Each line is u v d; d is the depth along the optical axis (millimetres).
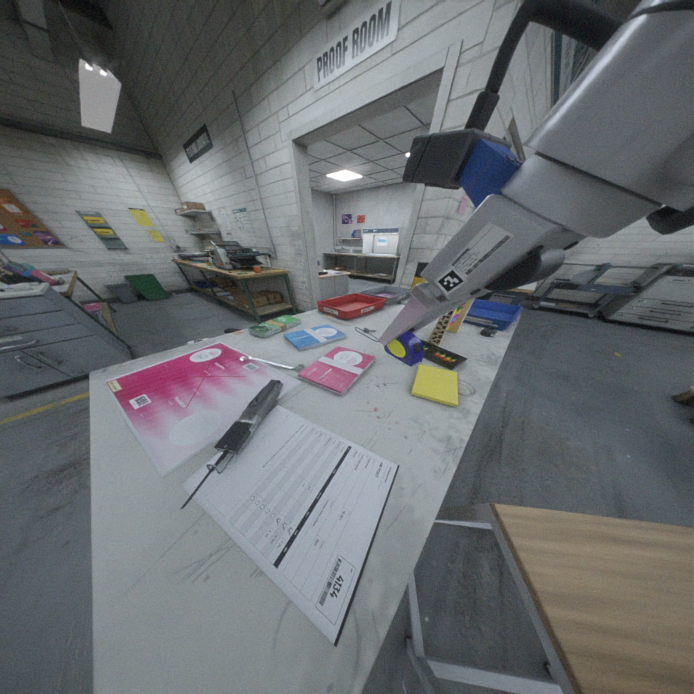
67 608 586
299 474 301
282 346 667
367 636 178
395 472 305
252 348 652
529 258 94
